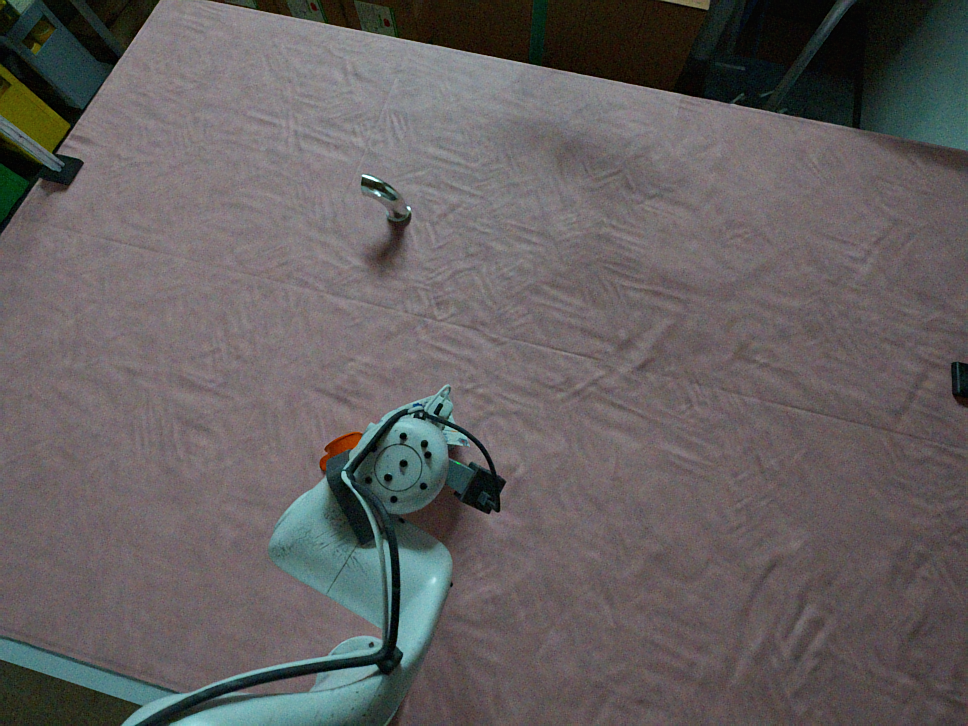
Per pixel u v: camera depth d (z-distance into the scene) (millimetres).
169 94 909
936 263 797
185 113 894
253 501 675
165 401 720
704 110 899
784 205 832
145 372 734
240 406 718
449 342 751
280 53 942
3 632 622
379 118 891
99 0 1861
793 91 1672
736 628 625
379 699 235
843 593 639
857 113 1781
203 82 918
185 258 797
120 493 678
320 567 296
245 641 620
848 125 1625
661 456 695
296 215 824
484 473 456
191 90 912
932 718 594
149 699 602
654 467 690
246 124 886
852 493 679
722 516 669
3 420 710
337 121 889
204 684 604
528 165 858
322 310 768
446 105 902
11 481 683
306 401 720
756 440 703
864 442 702
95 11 1843
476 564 649
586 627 625
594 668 611
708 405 720
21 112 1507
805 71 1701
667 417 714
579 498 677
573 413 715
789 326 760
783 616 630
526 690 603
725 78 1690
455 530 663
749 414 715
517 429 708
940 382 732
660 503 675
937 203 834
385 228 816
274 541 303
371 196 758
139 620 627
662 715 595
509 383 730
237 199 834
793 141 876
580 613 631
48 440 701
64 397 722
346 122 888
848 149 871
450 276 787
